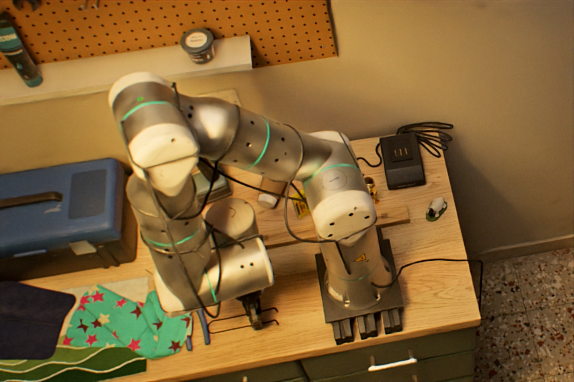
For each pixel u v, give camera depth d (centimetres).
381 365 188.7
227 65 165.2
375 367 188.3
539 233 279.8
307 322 180.8
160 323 176.2
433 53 190.1
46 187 179.8
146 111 117.9
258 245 149.8
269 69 183.4
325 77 189.5
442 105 207.6
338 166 148.3
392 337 180.2
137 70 164.3
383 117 206.8
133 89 121.2
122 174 187.4
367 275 169.3
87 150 194.1
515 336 272.4
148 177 115.4
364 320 177.6
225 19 165.2
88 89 160.7
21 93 160.6
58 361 175.2
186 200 127.4
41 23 156.5
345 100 198.1
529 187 251.8
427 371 207.2
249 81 185.3
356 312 177.3
